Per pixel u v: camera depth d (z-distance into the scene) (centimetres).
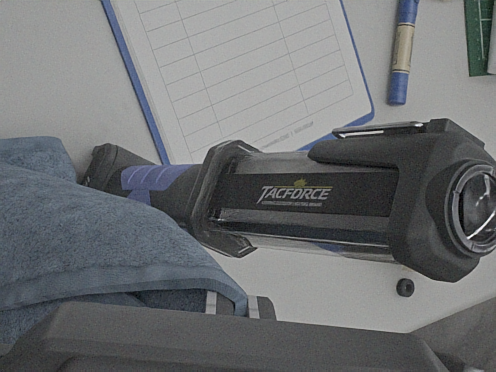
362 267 73.7
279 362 17.8
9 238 36.3
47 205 36.7
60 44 57.0
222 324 19.4
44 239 34.5
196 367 17.6
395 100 74.2
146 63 60.4
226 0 64.5
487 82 83.8
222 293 25.8
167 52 61.4
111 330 18.4
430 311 78.9
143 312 19.6
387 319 75.5
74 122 57.6
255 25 66.2
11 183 40.3
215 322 19.4
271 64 67.1
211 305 24.5
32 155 54.3
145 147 60.9
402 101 74.3
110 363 17.3
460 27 81.4
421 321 78.3
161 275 27.9
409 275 77.2
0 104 54.6
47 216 35.7
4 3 54.8
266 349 18.3
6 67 54.8
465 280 81.8
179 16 62.0
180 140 62.1
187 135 62.4
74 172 54.8
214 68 63.9
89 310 19.4
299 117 68.9
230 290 25.6
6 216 37.6
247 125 65.7
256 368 17.7
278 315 68.2
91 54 58.4
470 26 81.7
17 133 55.2
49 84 56.5
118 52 59.6
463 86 81.7
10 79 55.0
